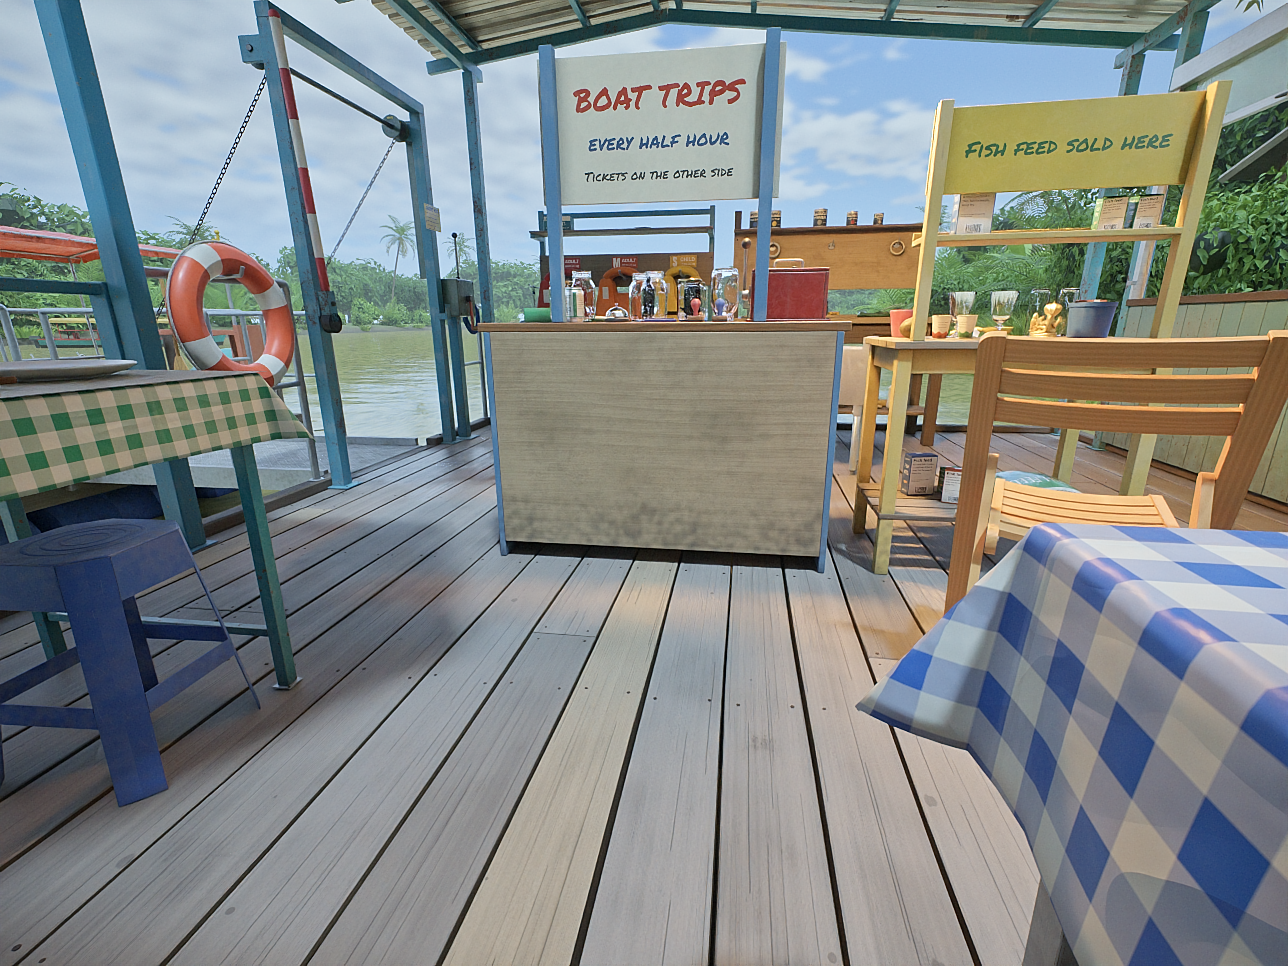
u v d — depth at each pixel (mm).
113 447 1006
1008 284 20329
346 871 976
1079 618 272
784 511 2060
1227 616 220
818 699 1405
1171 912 200
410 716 1353
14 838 1049
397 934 876
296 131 2734
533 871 972
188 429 1133
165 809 1106
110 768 1097
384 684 1473
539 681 1479
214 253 2396
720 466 2050
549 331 2013
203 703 1409
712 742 1265
